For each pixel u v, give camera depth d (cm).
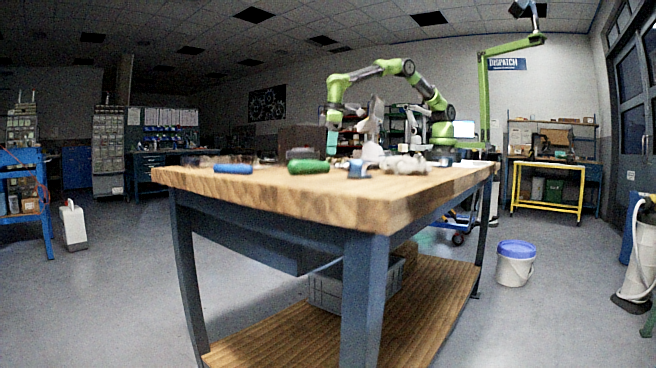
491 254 232.0
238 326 135.6
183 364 98.8
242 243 66.8
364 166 51.0
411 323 106.6
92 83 579.7
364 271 38.5
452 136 117.8
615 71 251.5
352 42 584.4
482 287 172.5
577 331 98.9
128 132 456.4
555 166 311.6
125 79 543.6
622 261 155.5
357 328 39.8
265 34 532.5
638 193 144.0
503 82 444.1
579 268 171.3
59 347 80.1
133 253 218.4
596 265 168.2
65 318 103.6
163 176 70.3
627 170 234.3
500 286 169.8
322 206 37.0
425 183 45.6
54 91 492.6
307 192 38.4
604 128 309.0
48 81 472.8
